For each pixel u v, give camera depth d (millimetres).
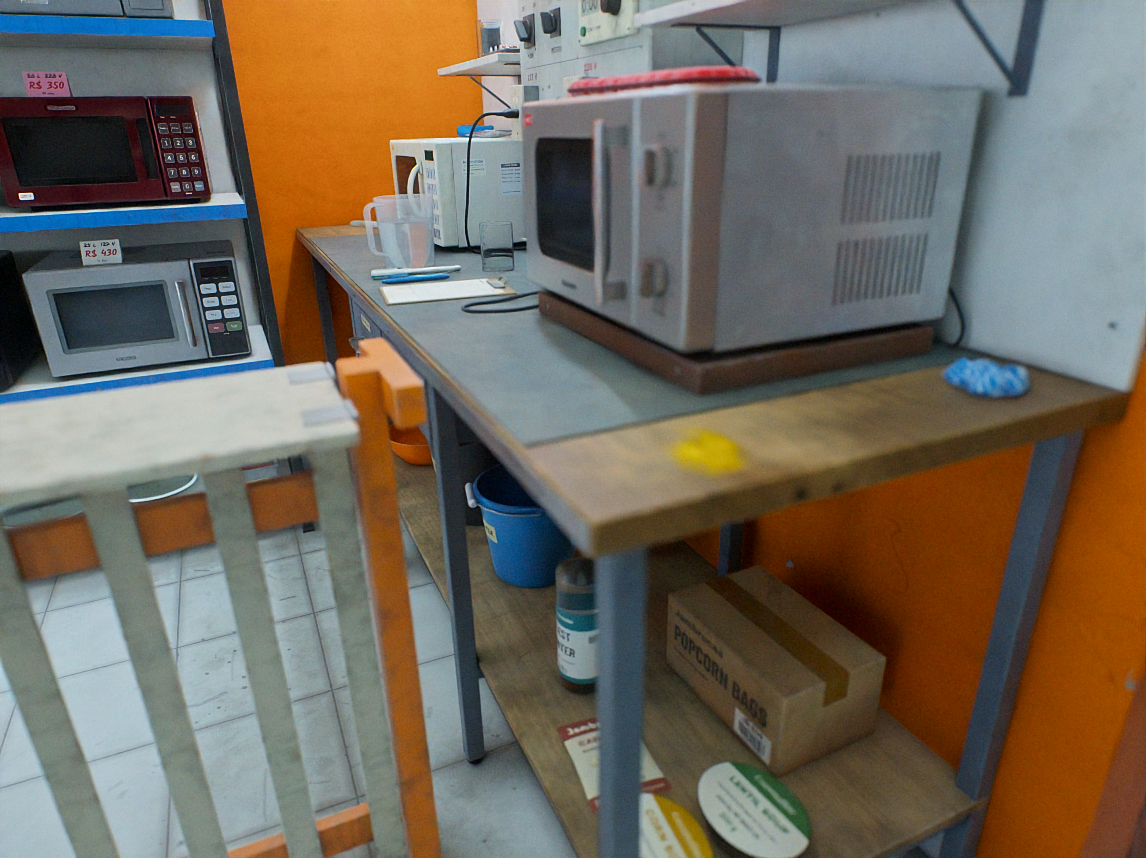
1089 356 869
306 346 2601
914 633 1214
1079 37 819
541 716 1253
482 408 839
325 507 929
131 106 1851
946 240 923
